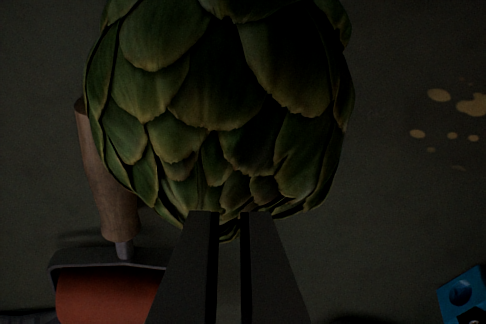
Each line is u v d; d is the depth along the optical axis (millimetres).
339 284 433
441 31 293
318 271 425
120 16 187
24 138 359
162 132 161
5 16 304
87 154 327
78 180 380
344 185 367
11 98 339
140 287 397
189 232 128
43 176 379
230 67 162
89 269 407
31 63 322
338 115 185
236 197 164
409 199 371
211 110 161
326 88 176
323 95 173
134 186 186
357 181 364
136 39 171
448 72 308
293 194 171
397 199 372
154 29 168
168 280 114
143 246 419
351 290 437
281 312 106
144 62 165
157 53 163
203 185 165
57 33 309
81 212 400
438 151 344
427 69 308
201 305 107
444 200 370
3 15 304
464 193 365
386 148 345
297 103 166
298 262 420
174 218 168
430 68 308
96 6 297
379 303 446
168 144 160
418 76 311
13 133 357
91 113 201
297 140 167
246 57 163
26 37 311
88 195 388
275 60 166
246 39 166
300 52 172
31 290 465
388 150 346
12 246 429
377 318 459
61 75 326
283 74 166
